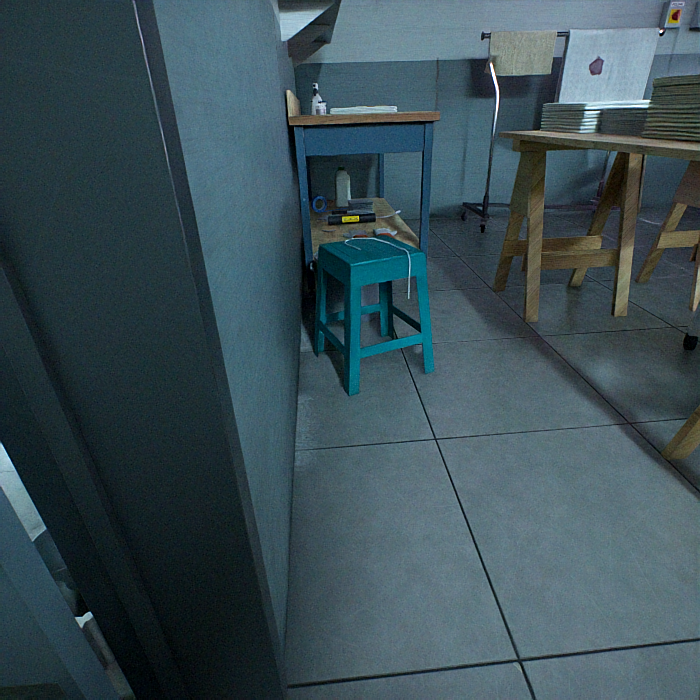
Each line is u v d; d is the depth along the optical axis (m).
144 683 0.645
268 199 1.032
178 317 0.384
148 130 0.316
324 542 0.998
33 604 0.470
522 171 1.891
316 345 1.745
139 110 0.310
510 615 0.843
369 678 0.758
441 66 3.444
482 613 0.848
